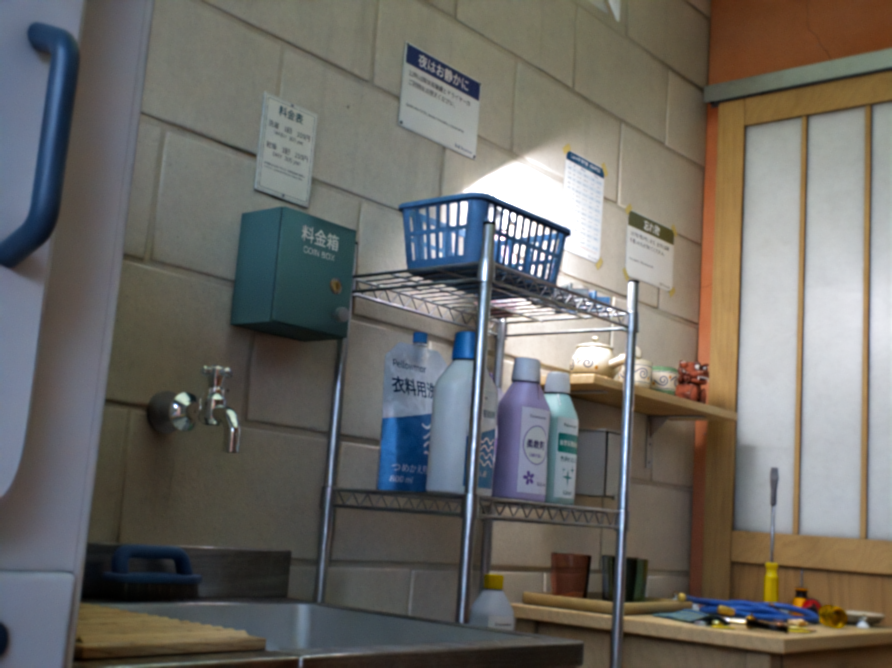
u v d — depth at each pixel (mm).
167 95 1617
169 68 1622
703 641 1864
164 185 1607
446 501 1866
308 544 1780
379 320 1932
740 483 2645
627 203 2578
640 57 2658
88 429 817
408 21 2028
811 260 2631
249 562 1667
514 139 2258
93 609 1155
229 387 1675
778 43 2809
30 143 747
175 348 1605
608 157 2526
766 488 2603
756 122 2770
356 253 1902
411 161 2015
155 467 1571
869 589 2415
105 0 846
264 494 1717
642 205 2630
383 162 1959
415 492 1677
